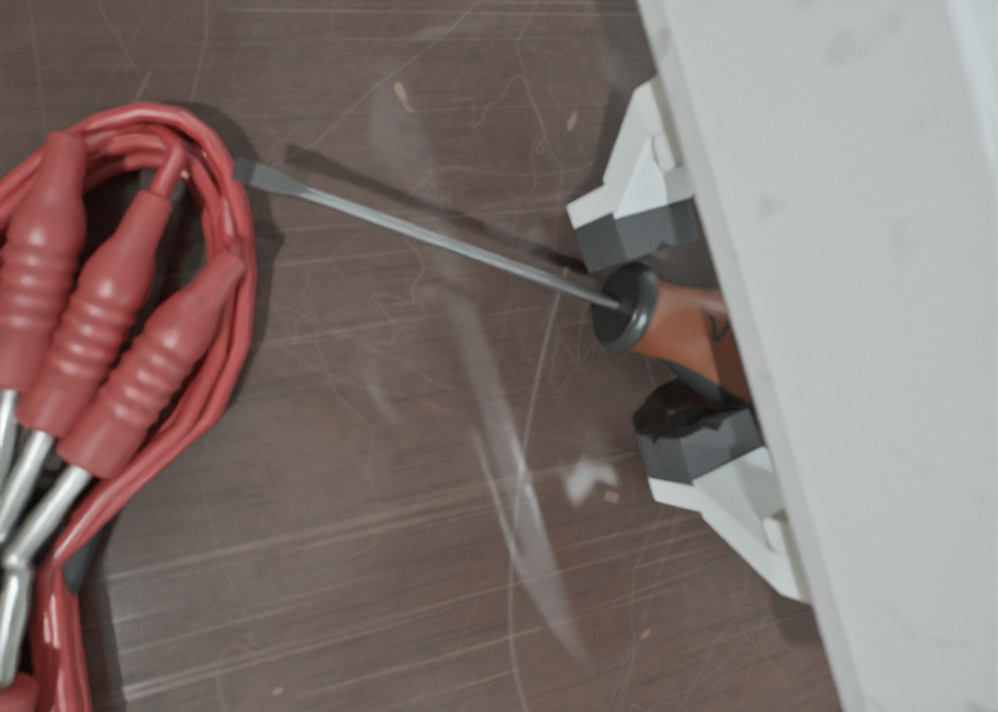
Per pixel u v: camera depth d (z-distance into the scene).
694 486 0.126
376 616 0.130
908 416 0.073
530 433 0.141
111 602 0.116
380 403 0.132
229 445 0.123
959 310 0.065
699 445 0.128
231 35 0.127
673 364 0.133
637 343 0.126
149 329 0.104
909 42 0.062
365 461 0.131
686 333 0.127
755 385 0.093
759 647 0.155
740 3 0.076
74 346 0.099
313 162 0.130
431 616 0.133
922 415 0.071
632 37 0.153
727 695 0.152
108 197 0.119
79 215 0.103
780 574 0.110
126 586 0.117
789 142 0.076
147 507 0.119
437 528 0.134
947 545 0.073
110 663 0.116
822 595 0.092
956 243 0.063
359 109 0.134
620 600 0.145
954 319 0.065
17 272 0.098
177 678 0.119
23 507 0.100
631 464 0.148
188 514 0.121
